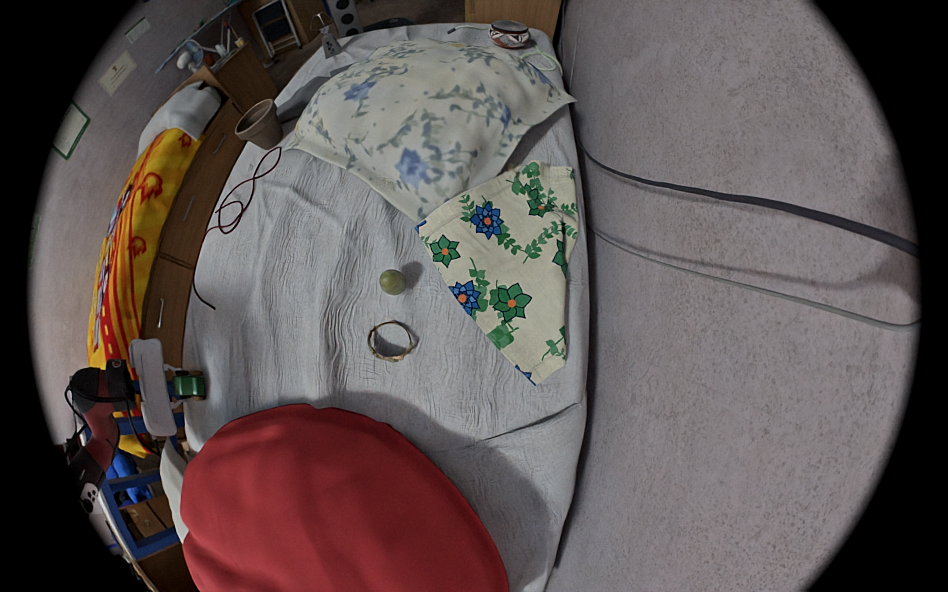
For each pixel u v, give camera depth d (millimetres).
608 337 429
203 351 329
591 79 471
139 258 434
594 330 492
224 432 211
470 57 306
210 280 361
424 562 155
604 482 326
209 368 322
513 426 320
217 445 182
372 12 1418
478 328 337
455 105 303
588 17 392
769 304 119
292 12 901
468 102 309
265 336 339
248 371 318
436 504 235
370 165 347
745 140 123
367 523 170
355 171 345
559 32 660
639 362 321
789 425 72
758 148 110
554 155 413
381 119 297
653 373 283
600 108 450
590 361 491
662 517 171
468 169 330
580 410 336
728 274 172
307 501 163
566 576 296
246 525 115
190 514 87
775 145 88
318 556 123
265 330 340
